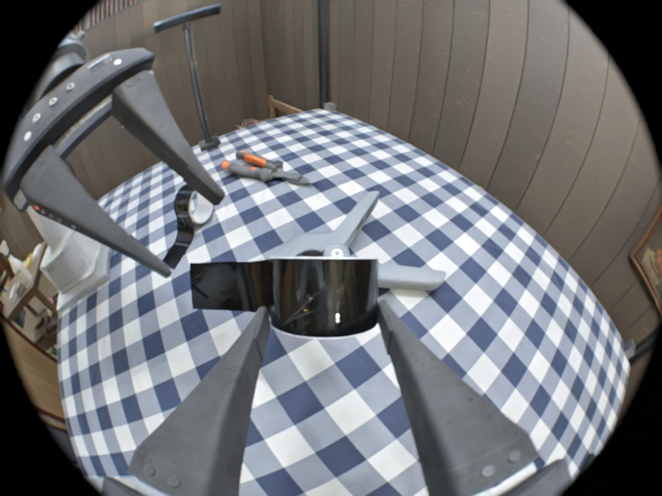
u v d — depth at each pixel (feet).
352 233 1.030
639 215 0.688
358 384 0.669
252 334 0.360
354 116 4.311
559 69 0.964
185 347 0.722
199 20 3.944
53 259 0.607
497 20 1.174
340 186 1.347
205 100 6.214
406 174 1.450
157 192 1.406
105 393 0.504
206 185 0.414
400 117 3.383
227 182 1.413
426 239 1.076
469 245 1.050
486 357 0.686
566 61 0.819
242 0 4.107
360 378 0.682
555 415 0.434
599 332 0.604
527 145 1.862
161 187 1.447
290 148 1.695
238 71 6.137
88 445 0.271
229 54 5.495
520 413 0.504
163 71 4.558
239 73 6.211
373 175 1.430
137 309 0.803
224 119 7.121
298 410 0.610
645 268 0.644
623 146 0.666
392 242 1.064
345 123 2.057
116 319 0.752
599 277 1.395
